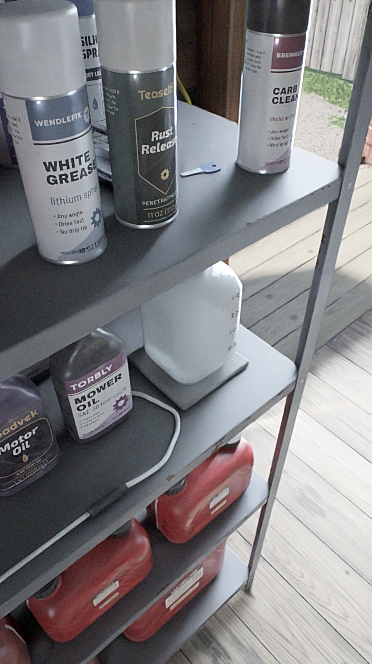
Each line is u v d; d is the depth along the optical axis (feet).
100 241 1.493
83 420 2.265
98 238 1.477
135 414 2.532
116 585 2.889
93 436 2.380
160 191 1.537
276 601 4.944
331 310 8.150
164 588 3.145
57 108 1.168
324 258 2.260
